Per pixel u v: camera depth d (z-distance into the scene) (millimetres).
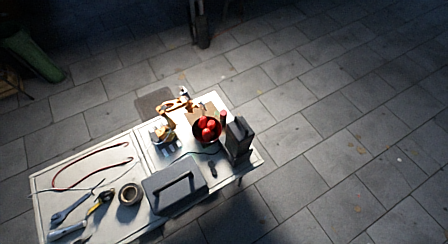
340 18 2871
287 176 1837
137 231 979
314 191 1777
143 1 3026
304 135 2026
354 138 2014
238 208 1709
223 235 1616
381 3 3039
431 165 1893
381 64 2473
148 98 2218
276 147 1965
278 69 2425
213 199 1741
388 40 2670
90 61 2464
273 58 2508
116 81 2325
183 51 2552
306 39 2668
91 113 2127
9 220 1657
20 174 1829
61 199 1040
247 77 2365
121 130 2039
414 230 1642
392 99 2235
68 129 2039
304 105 2191
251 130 846
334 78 2366
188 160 943
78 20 2813
